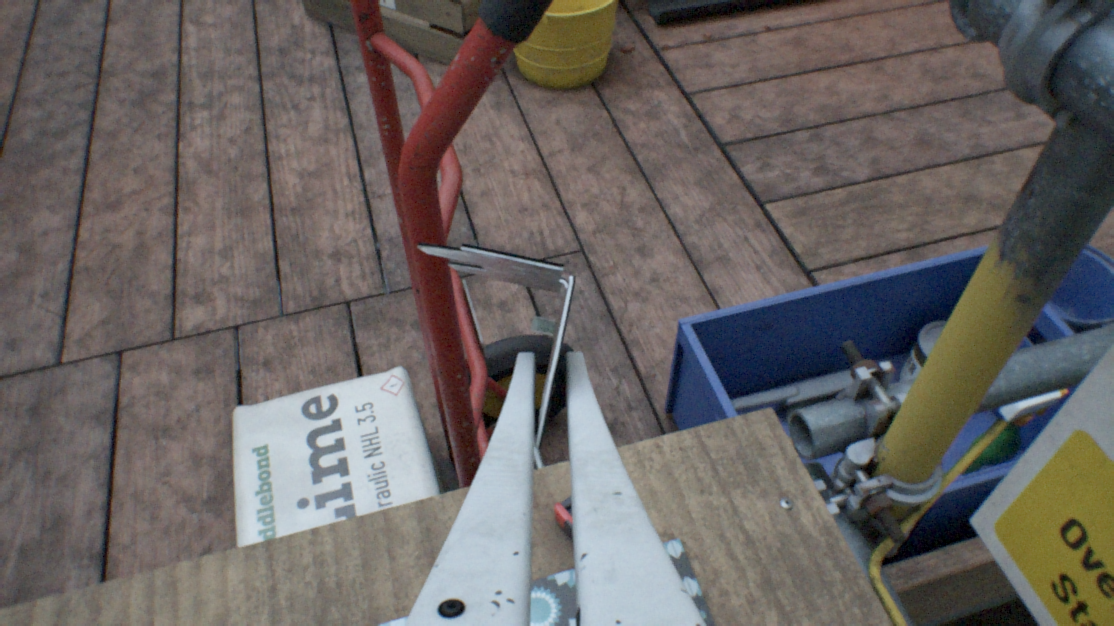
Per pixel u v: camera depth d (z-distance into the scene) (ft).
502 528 0.397
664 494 1.812
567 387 0.558
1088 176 1.461
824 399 5.018
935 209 6.261
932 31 7.942
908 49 7.735
